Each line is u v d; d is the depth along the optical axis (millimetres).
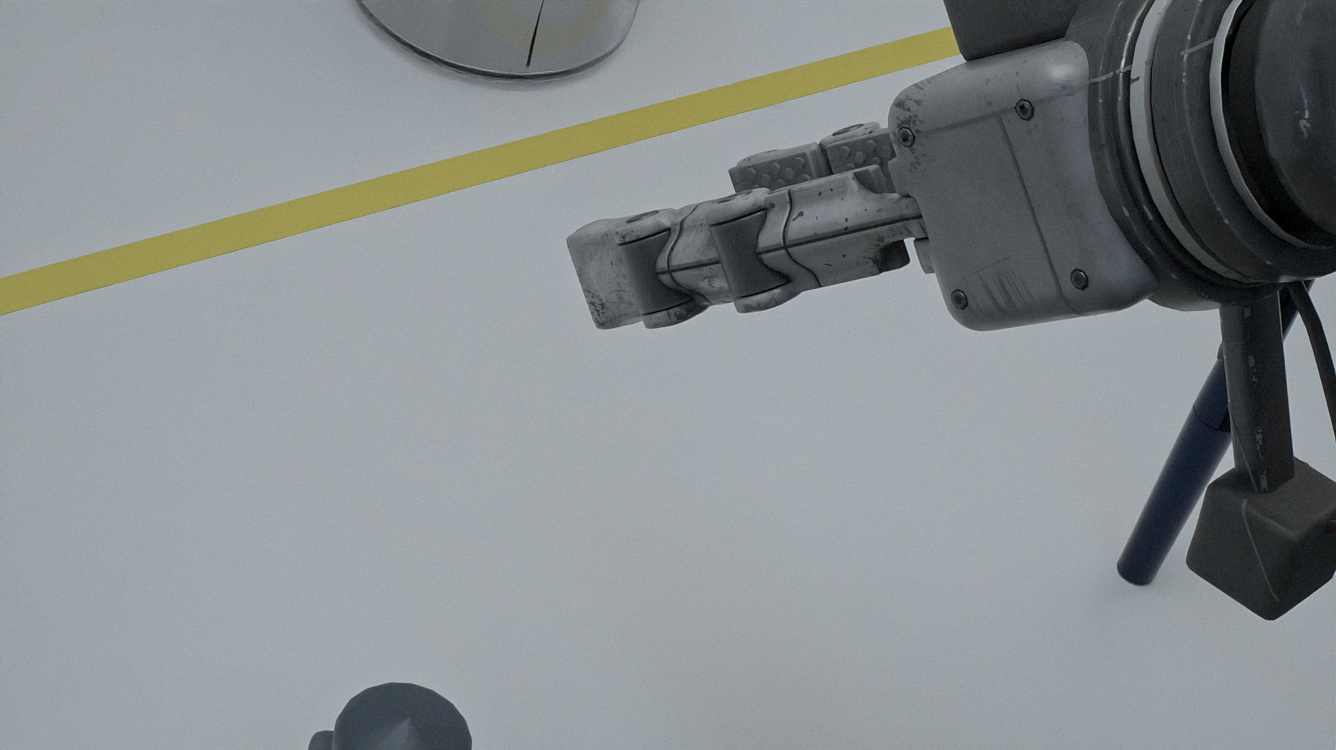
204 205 936
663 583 871
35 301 890
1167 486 887
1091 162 559
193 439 867
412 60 1010
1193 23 548
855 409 941
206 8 1004
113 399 870
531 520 876
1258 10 551
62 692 793
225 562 837
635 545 879
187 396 878
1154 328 1004
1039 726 866
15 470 843
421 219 956
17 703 787
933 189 585
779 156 705
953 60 1082
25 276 896
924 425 944
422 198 962
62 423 859
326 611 834
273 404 884
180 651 812
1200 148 546
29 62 964
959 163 578
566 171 989
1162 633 904
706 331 950
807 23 1077
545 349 927
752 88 1042
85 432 859
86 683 797
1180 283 567
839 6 1089
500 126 997
